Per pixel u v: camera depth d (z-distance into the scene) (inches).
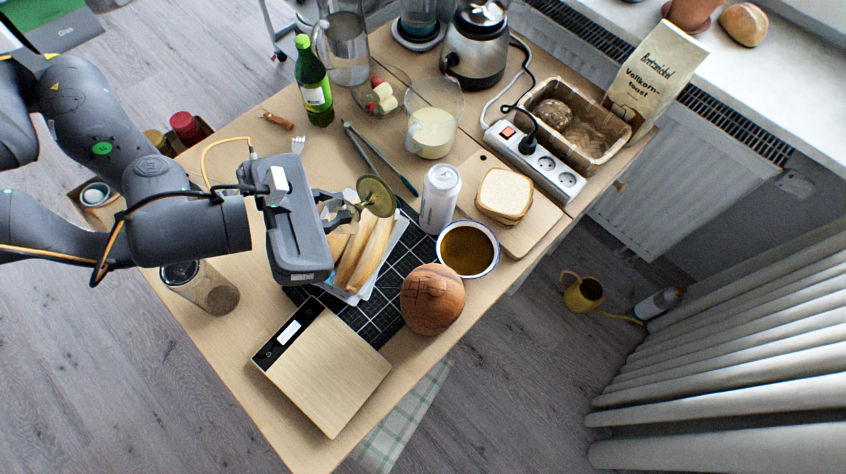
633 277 65.30
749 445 28.02
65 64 24.44
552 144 36.98
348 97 40.45
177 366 57.16
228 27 85.18
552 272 65.14
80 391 55.36
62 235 20.91
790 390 25.71
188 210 20.43
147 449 52.82
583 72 47.99
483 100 40.91
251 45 83.29
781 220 47.65
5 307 59.64
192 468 52.13
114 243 22.98
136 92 77.11
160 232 19.60
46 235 19.86
